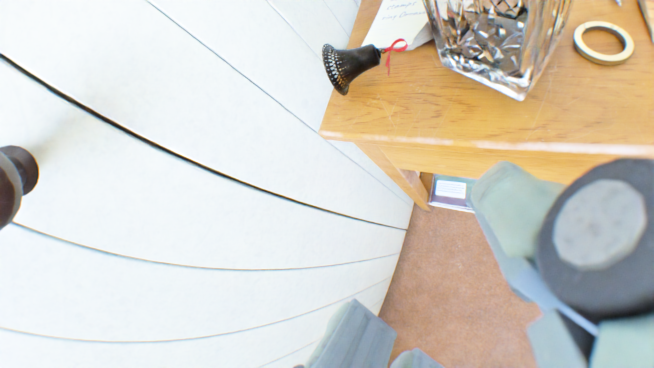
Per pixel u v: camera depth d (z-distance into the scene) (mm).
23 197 70
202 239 156
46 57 82
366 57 174
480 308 362
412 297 516
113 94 114
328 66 186
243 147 188
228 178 186
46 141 83
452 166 178
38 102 80
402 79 178
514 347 233
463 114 123
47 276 70
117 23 112
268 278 205
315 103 262
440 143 129
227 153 177
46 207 79
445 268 504
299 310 244
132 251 115
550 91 82
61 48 88
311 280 262
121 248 110
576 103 67
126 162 119
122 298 103
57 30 85
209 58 164
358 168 347
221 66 173
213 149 168
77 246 89
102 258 99
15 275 56
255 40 197
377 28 232
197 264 150
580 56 70
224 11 172
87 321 80
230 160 179
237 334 170
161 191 136
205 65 162
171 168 142
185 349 128
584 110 62
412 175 355
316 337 279
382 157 259
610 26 52
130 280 110
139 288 113
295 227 237
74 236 89
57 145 88
